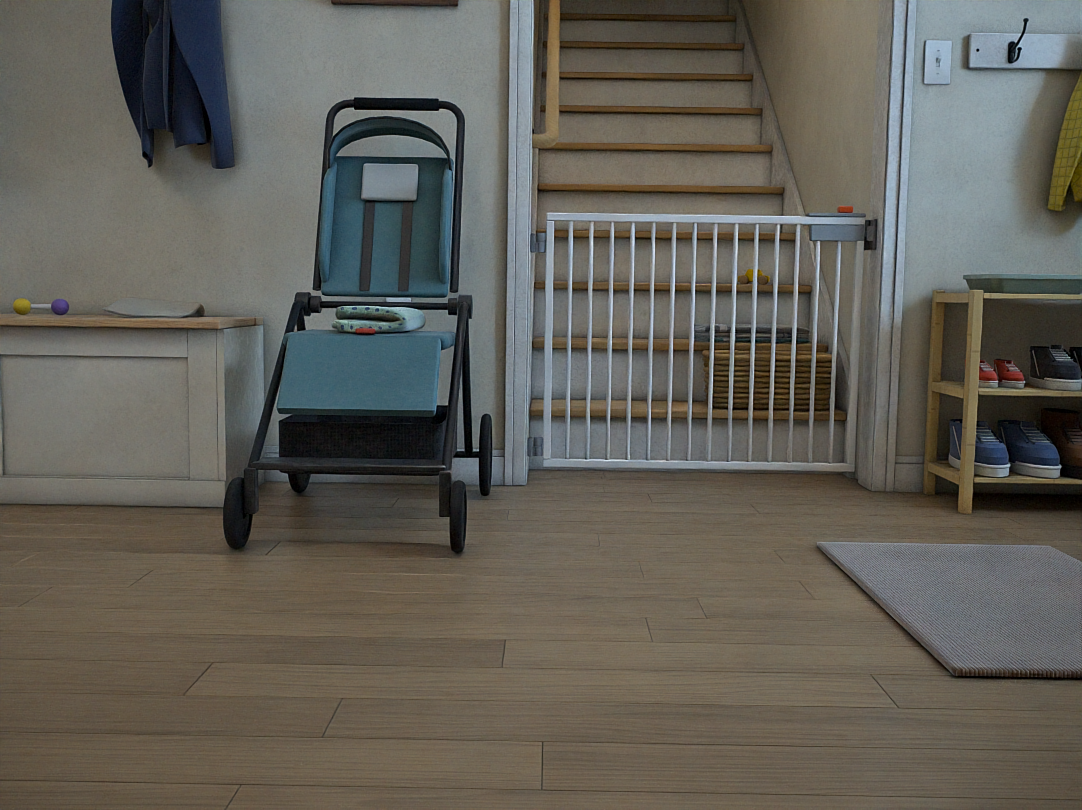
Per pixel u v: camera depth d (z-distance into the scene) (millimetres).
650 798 1148
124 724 1322
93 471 2658
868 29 3169
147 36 2825
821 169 3699
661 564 2153
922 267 2958
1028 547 2297
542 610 1826
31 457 2656
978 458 2734
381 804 1125
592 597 1910
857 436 3217
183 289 2982
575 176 4469
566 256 3997
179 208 2961
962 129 2921
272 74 2924
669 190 4194
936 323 2922
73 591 1899
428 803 1129
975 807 1138
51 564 2082
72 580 1970
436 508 2680
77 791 1144
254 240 2967
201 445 2642
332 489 2917
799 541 2375
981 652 1605
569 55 5165
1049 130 2919
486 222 2957
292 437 2342
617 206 4229
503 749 1266
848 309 3336
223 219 2962
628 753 1260
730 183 4466
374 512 2620
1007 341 2975
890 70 2908
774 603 1889
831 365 3264
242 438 2786
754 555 2240
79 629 1688
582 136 4702
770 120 4485
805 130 3943
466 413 2763
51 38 2920
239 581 1980
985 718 1382
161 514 2560
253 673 1505
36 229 2970
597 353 3522
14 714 1348
